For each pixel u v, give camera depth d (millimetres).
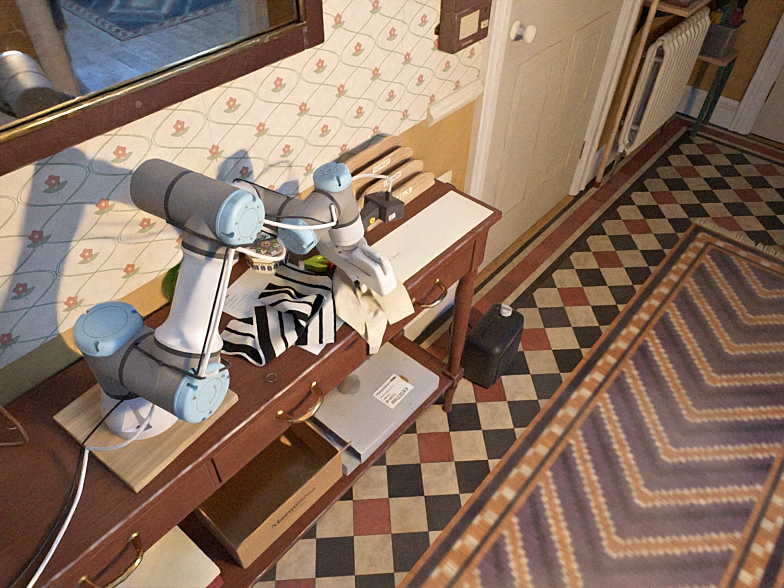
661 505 1731
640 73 2585
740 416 1954
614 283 2402
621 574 1591
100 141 895
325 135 1280
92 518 848
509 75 1799
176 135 993
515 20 1669
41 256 912
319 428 1666
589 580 1578
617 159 2804
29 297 930
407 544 1642
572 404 1975
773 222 2709
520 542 1646
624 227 2662
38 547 818
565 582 1573
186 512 998
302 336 1085
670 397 2003
